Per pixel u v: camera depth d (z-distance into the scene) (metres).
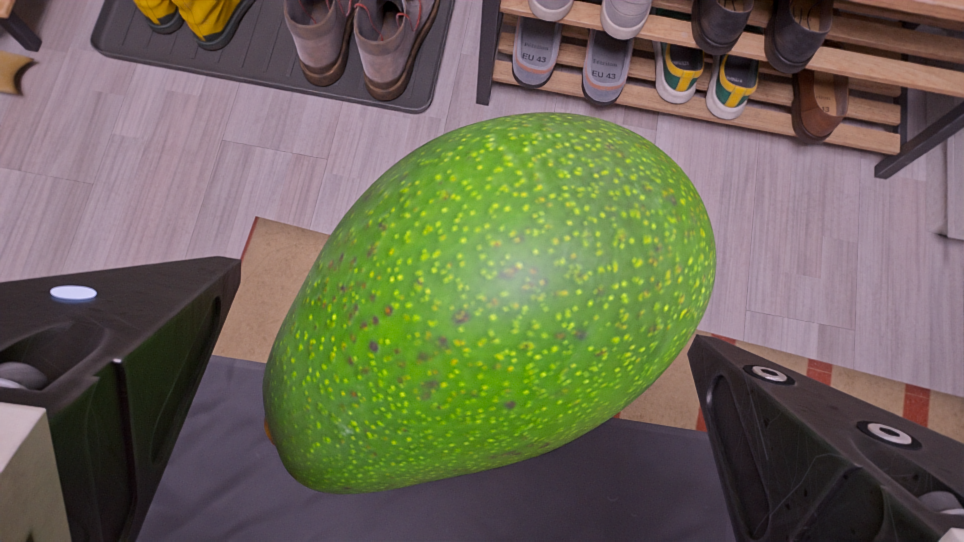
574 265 0.094
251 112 1.264
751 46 1.037
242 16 1.309
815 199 1.272
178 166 1.229
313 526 0.358
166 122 1.250
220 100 1.267
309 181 1.234
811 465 0.092
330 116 1.269
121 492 0.082
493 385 0.097
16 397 0.062
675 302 0.101
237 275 0.121
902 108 1.254
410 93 1.281
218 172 1.230
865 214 1.269
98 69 1.272
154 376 0.085
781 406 0.101
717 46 1.004
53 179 1.211
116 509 0.082
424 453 0.107
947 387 1.190
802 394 0.108
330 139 1.257
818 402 0.106
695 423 1.149
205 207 1.211
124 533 0.085
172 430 0.098
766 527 0.101
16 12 1.295
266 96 1.274
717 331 1.197
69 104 1.251
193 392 0.104
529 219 0.094
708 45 1.010
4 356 0.071
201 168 1.230
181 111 1.258
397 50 1.158
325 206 1.223
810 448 0.093
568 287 0.093
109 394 0.074
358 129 1.265
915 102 1.337
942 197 1.235
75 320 0.081
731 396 0.117
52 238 1.183
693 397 1.161
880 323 1.215
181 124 1.251
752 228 1.251
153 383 0.085
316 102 1.275
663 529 0.366
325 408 0.110
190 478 0.361
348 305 0.103
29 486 0.057
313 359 0.109
